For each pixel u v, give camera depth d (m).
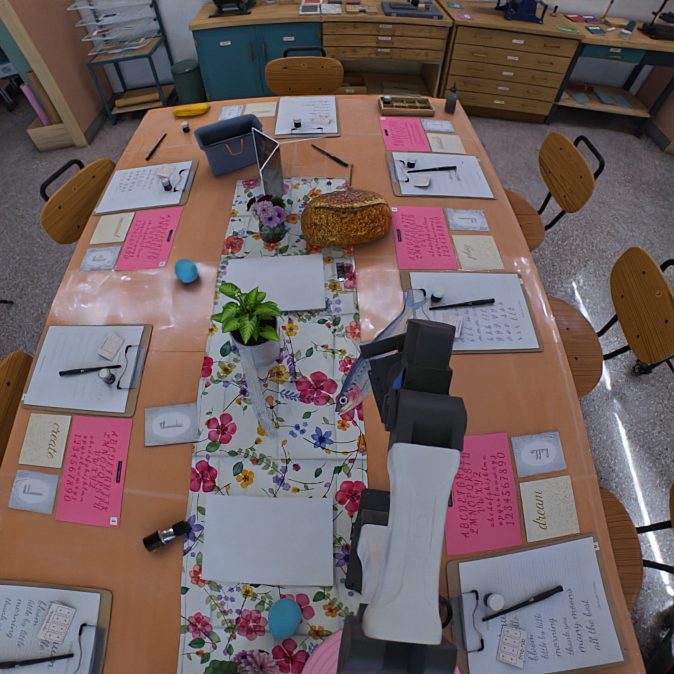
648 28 2.199
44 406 0.795
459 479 0.727
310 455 0.758
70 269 1.015
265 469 0.743
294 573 0.634
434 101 1.475
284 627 0.544
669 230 2.186
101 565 0.628
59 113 2.387
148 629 0.574
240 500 0.704
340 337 0.894
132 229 1.083
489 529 0.672
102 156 2.574
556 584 0.602
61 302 0.954
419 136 1.318
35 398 0.802
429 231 1.066
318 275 0.974
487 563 0.634
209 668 0.418
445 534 0.672
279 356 0.871
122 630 0.570
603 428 1.508
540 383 0.831
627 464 1.416
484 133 2.661
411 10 2.145
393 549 0.301
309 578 0.629
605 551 0.631
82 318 0.926
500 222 1.094
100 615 0.578
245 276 0.976
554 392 0.818
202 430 0.781
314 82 1.710
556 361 0.859
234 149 1.139
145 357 0.866
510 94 2.558
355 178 1.187
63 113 2.393
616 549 0.873
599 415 1.541
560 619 0.569
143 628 0.574
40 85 2.266
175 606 0.599
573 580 0.603
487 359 0.864
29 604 0.578
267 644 0.569
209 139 1.163
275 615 0.555
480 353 0.871
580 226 2.162
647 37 2.212
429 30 2.207
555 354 0.868
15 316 1.831
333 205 0.958
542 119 2.759
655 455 1.426
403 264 1.004
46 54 2.082
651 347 0.939
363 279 0.981
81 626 0.561
